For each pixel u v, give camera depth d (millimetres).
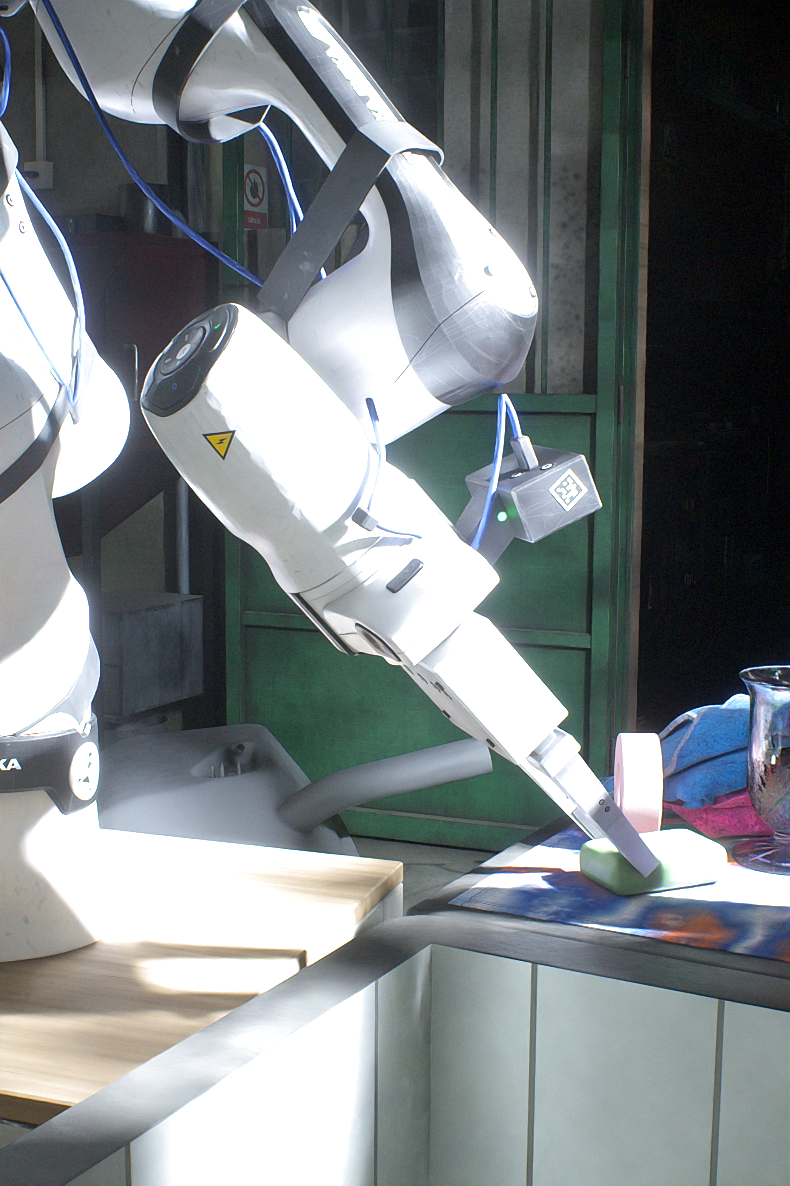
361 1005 782
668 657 6116
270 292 851
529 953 830
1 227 970
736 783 1027
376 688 3739
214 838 2773
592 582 3522
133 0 841
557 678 3578
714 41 8390
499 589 3601
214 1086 672
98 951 1001
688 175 8155
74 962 982
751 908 898
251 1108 699
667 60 7773
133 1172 625
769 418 8209
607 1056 803
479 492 869
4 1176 591
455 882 946
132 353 3591
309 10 852
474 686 827
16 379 927
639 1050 794
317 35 840
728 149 8715
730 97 8670
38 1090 804
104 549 4219
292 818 2845
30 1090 803
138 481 3783
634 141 3431
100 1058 843
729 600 7393
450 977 843
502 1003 830
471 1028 840
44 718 988
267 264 3873
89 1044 861
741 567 7529
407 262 797
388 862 1191
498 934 858
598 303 3413
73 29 859
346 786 2812
